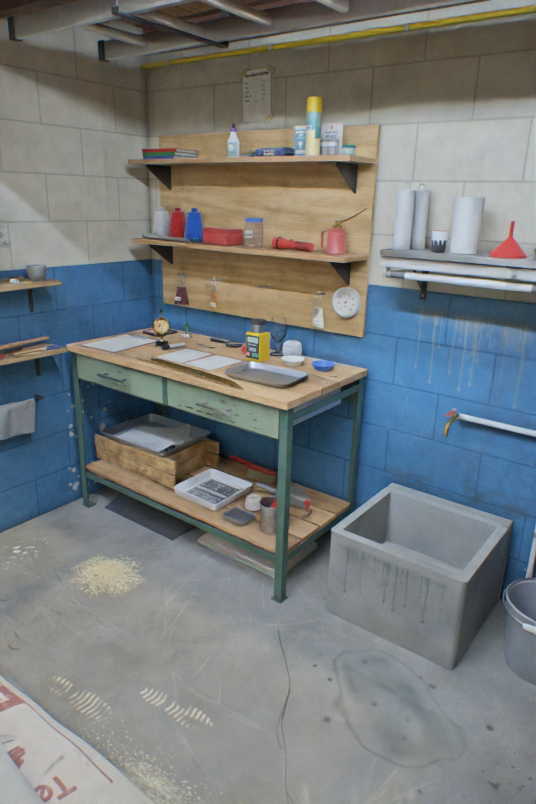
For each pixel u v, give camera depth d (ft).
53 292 9.153
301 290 8.747
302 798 5.316
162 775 5.491
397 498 8.354
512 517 7.707
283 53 8.084
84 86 8.837
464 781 5.514
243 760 5.659
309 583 8.291
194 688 6.470
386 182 7.650
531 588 7.089
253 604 7.831
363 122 7.644
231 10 5.795
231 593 8.036
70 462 10.090
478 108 6.795
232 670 6.731
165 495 9.082
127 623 7.421
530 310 6.976
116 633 7.247
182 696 6.363
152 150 9.074
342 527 7.436
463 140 6.973
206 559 8.773
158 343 9.245
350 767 5.619
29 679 6.529
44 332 9.176
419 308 7.788
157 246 9.820
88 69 8.830
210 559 8.775
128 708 6.196
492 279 7.150
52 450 9.751
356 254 7.945
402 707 6.302
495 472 7.700
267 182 8.654
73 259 9.308
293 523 8.396
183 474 9.699
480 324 7.363
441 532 8.065
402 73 7.207
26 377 9.095
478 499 7.925
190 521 8.614
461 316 7.482
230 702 6.304
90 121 9.036
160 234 9.749
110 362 8.826
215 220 9.401
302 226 8.479
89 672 6.647
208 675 6.651
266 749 5.779
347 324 8.419
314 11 5.934
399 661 6.930
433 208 7.370
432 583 6.666
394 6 5.467
